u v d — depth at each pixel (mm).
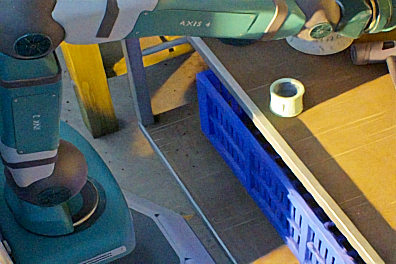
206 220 1703
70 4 979
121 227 1322
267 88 1261
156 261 1574
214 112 1712
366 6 1129
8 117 1090
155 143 1834
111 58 1942
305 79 1269
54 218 1270
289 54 1304
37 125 1114
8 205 1293
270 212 1658
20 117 1092
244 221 1691
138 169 2023
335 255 1404
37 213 1269
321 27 1112
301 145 1189
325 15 1105
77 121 2129
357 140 1190
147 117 1841
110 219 1332
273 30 1095
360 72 1272
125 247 1340
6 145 1135
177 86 2189
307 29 1112
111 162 2040
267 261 1629
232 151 1727
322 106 1233
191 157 1801
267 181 1596
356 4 1134
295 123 1215
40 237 1317
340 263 1399
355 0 1139
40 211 1268
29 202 1276
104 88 1949
